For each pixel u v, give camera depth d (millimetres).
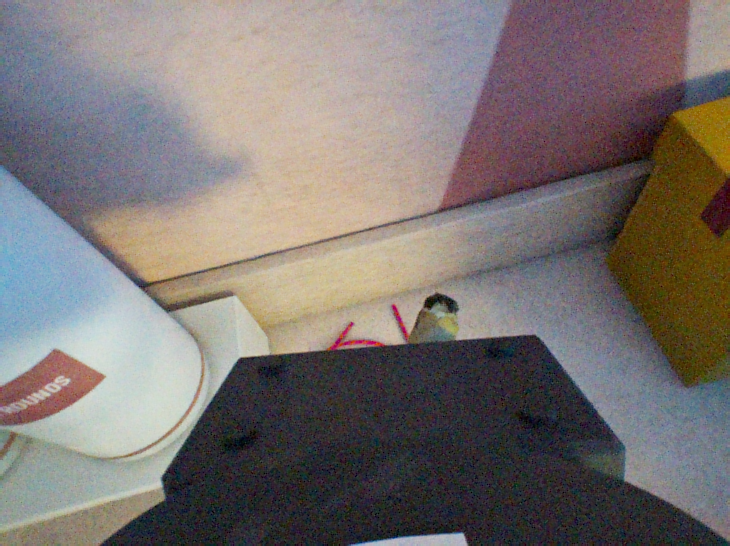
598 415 82
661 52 304
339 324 437
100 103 254
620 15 276
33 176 283
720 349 323
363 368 104
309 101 277
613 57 298
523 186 381
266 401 95
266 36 242
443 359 104
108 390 250
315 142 302
